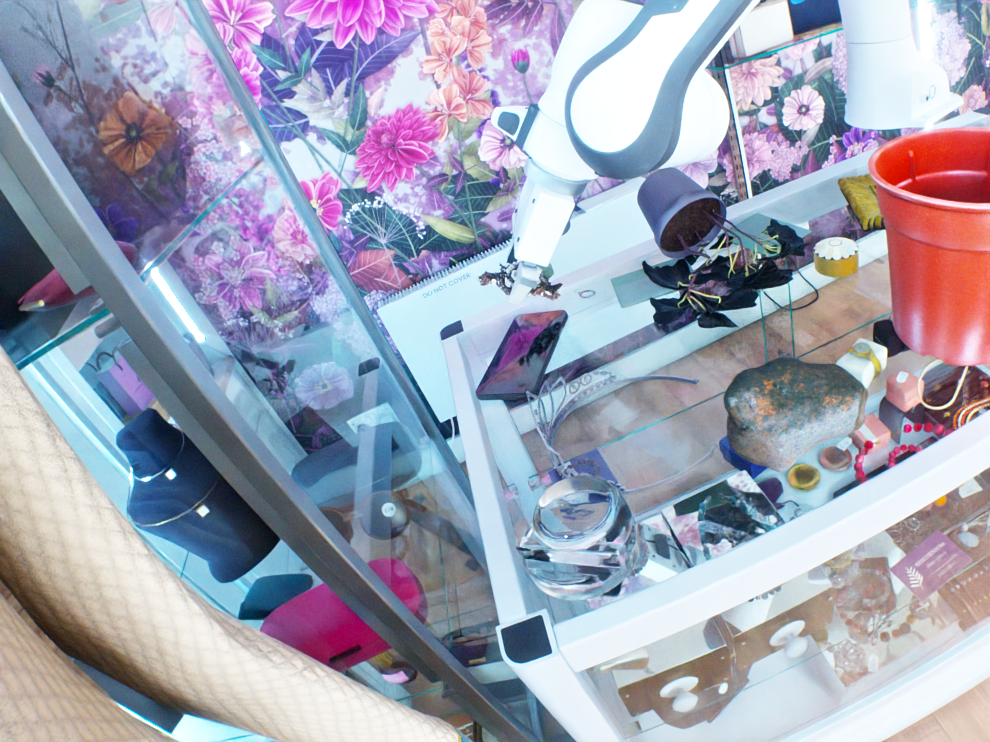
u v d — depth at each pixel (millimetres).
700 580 361
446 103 1355
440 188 1466
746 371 418
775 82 1491
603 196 1522
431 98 1340
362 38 1229
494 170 1472
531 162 566
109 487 696
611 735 463
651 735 733
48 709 115
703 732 707
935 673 641
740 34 1130
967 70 1581
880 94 748
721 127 462
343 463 639
